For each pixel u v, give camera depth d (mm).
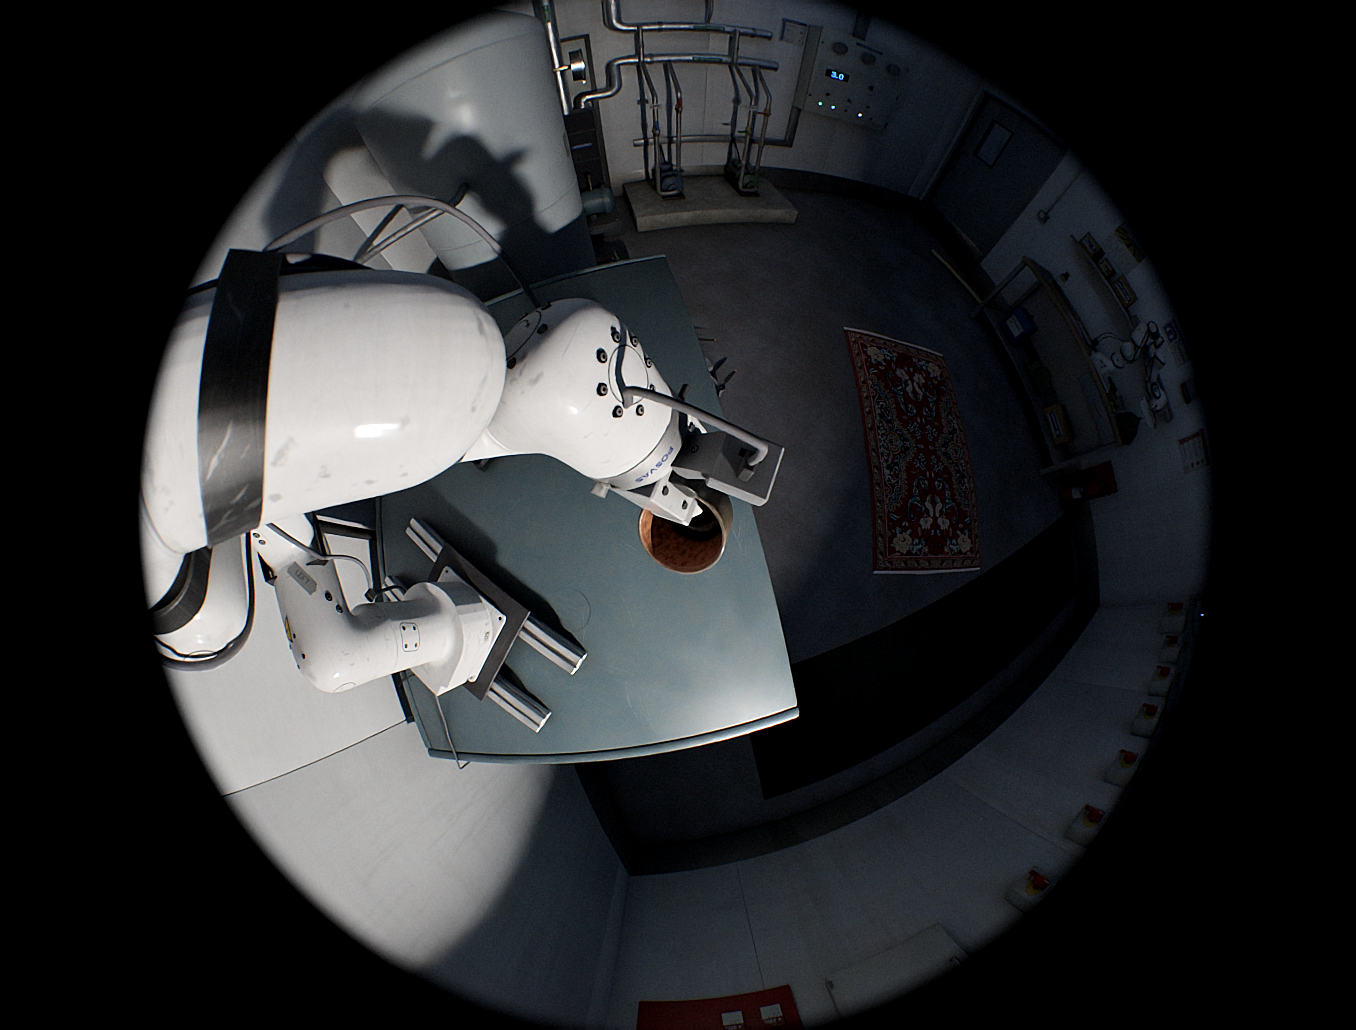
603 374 134
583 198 1481
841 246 1842
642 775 1272
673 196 1709
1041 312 1257
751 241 1811
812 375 1614
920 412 1584
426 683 321
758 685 432
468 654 347
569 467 484
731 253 1780
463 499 476
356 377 50
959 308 1792
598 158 1311
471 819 435
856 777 1247
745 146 1237
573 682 431
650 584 457
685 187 1773
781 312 1688
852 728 1303
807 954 299
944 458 1538
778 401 1583
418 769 388
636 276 552
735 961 344
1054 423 1360
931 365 1649
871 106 816
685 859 1038
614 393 142
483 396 88
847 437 1556
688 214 1725
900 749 1267
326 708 254
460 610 346
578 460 169
